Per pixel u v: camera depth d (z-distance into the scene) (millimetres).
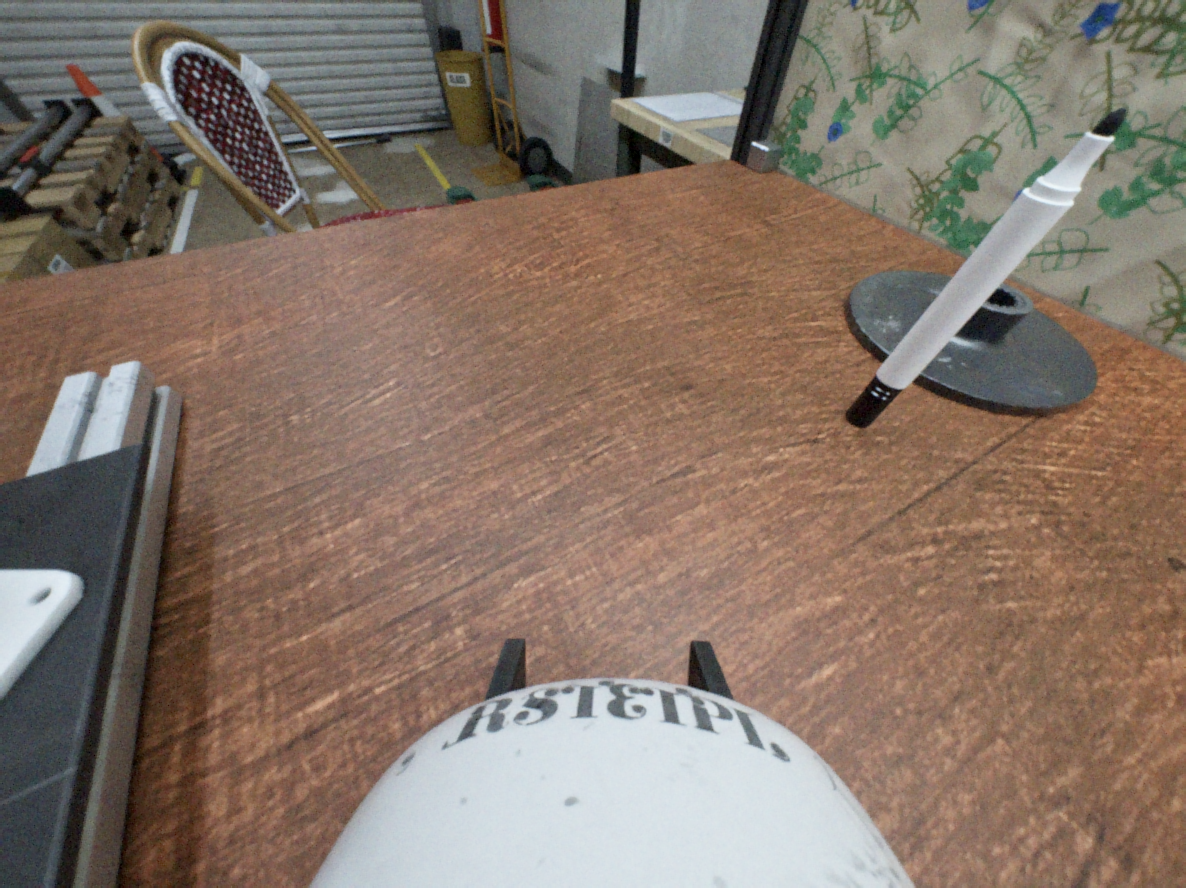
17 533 136
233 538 174
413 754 51
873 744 137
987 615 166
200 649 147
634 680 57
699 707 51
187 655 146
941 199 370
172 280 298
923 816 126
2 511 140
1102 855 121
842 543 184
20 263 1199
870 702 145
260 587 162
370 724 135
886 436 227
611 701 50
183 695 138
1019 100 306
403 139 3119
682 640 155
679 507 193
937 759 135
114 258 1593
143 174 2017
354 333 267
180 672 142
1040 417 241
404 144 3045
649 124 848
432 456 206
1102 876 119
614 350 266
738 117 876
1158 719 145
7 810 93
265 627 152
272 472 196
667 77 1541
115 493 146
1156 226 273
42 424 209
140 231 1826
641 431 222
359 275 312
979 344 267
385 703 139
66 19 2178
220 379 235
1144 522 197
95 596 124
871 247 378
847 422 232
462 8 2918
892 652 155
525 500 192
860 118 402
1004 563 181
